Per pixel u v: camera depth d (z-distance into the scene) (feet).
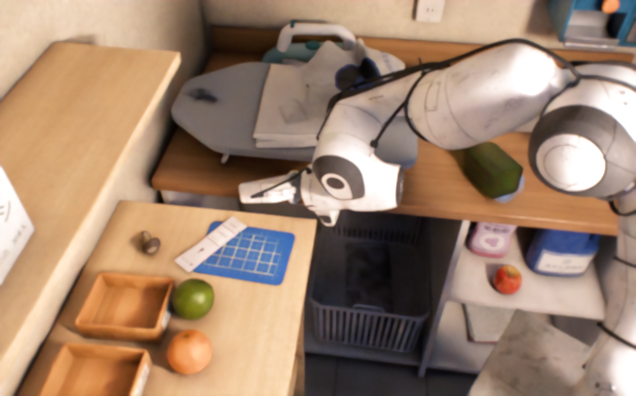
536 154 2.048
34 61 2.875
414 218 6.811
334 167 2.937
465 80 2.293
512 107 2.208
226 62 5.566
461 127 2.359
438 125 2.415
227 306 3.379
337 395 6.045
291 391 4.848
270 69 4.835
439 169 4.479
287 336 3.237
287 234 3.770
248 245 3.702
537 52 2.190
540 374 3.554
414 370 6.250
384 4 5.186
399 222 7.131
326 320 5.850
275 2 5.315
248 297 3.424
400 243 7.138
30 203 2.174
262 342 3.210
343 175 2.943
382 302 6.505
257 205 7.261
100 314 3.322
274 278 3.515
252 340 3.219
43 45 2.939
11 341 1.760
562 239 4.943
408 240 7.236
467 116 2.312
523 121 2.278
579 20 4.667
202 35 5.541
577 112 1.959
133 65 2.854
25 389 3.020
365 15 5.286
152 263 3.606
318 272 6.186
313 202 3.335
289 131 4.257
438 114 2.393
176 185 4.367
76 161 2.344
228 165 4.504
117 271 3.561
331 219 3.507
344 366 6.279
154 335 3.127
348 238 7.220
